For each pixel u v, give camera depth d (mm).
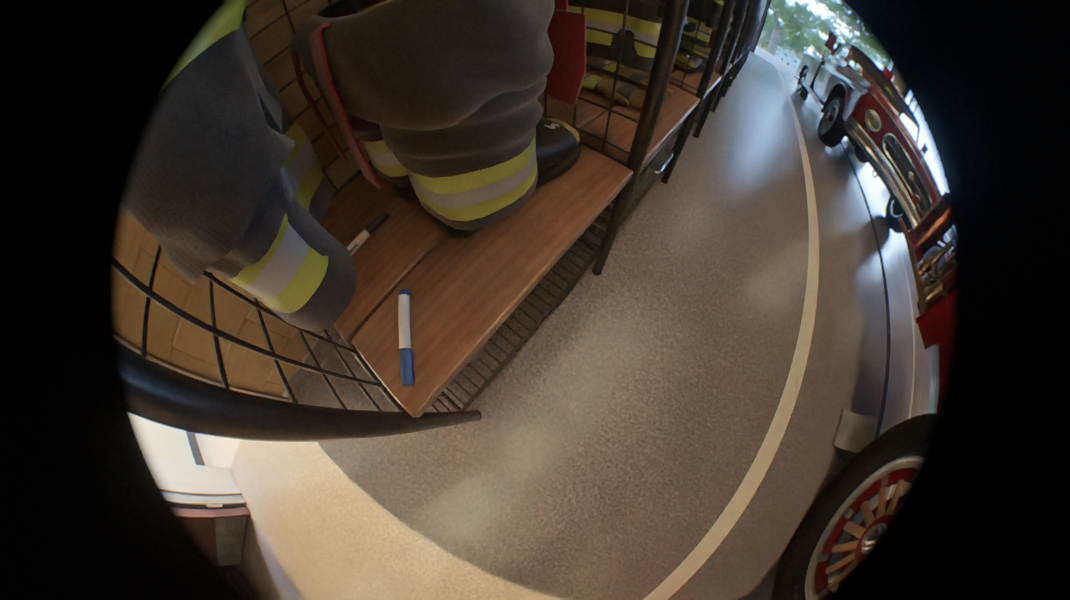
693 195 1049
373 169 504
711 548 483
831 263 915
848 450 438
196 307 255
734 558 432
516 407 740
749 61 2834
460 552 540
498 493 635
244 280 100
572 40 219
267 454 597
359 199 468
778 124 1537
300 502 536
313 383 749
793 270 897
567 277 897
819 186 1196
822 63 1247
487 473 660
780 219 1019
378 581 435
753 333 796
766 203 1058
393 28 98
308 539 459
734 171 1142
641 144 418
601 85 583
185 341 226
